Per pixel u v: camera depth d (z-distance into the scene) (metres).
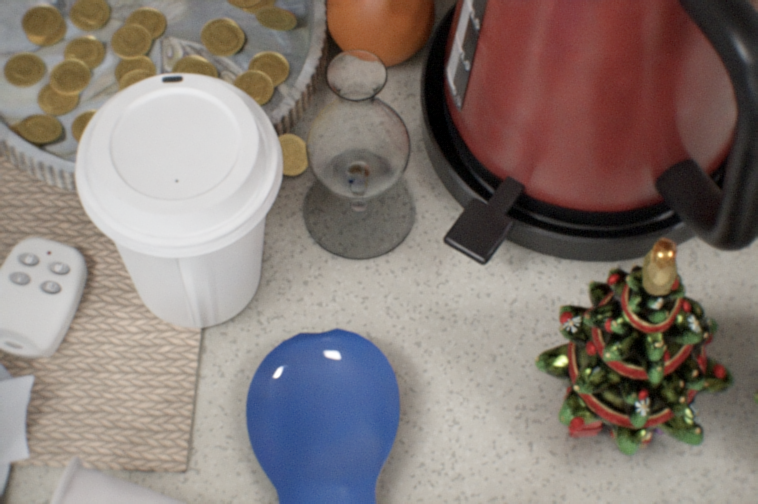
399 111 1.070
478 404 0.989
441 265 1.026
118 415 0.984
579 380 0.926
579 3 0.880
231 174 0.901
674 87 0.926
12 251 1.012
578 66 0.913
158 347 1.001
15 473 0.974
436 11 1.100
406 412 0.988
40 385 0.992
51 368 0.996
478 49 0.960
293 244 1.032
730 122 0.989
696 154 0.983
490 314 1.013
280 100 1.061
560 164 0.975
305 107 1.062
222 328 1.010
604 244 1.007
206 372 0.999
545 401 0.990
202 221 0.898
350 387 0.983
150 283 0.961
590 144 0.957
